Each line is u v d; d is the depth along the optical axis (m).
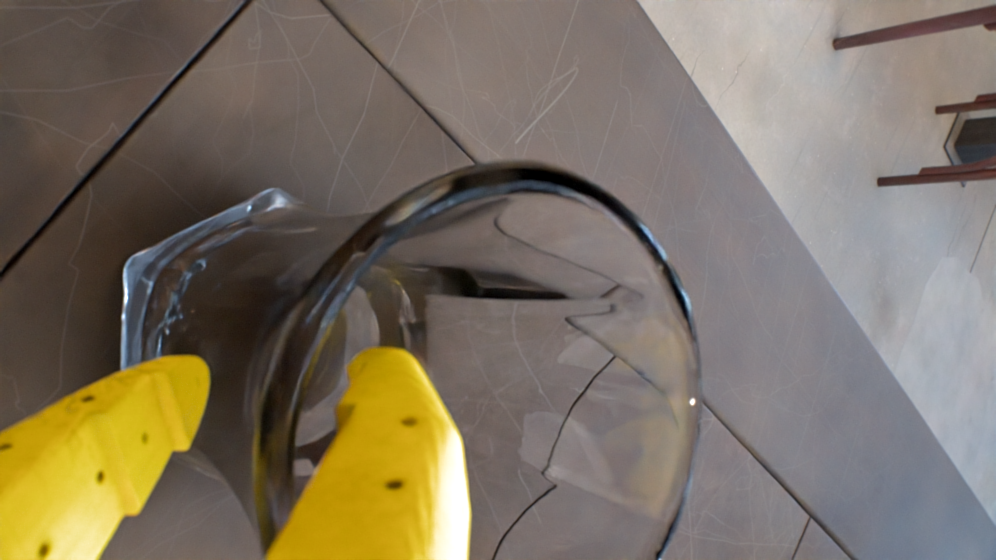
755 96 1.478
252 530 0.178
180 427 0.093
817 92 1.602
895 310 1.842
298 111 0.180
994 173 1.558
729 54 1.426
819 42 1.598
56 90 0.150
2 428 0.148
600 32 0.234
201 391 0.098
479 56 0.209
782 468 0.303
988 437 2.205
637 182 0.247
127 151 0.159
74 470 0.077
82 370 0.156
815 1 1.582
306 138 0.181
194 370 0.096
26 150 0.148
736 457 0.286
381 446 0.071
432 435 0.072
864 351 0.336
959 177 1.613
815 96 1.598
